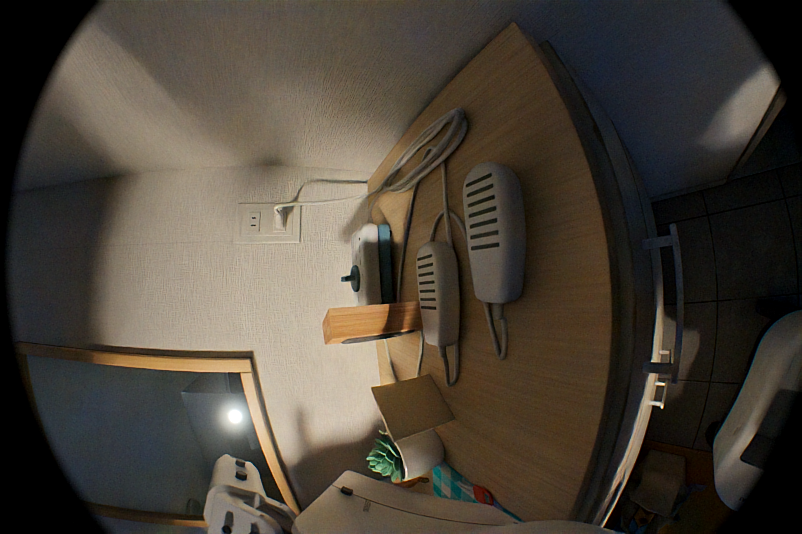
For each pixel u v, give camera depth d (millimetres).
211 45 95
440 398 208
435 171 219
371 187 395
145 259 214
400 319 204
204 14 64
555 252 114
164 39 61
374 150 360
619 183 97
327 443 325
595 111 114
